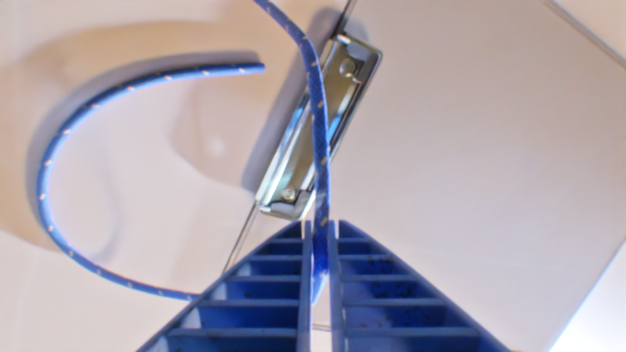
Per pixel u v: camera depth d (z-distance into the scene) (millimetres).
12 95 179
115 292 230
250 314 94
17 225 200
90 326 232
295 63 217
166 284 239
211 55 201
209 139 216
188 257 237
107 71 189
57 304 221
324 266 130
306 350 80
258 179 234
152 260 230
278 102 222
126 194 212
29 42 174
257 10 201
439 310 93
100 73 188
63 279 217
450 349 84
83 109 187
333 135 234
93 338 236
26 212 199
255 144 226
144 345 81
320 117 128
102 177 205
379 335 84
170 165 214
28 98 182
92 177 203
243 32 202
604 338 442
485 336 82
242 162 227
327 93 224
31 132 187
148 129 204
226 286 104
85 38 181
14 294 211
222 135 218
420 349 85
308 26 212
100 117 195
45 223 199
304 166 236
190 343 85
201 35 196
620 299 423
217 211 233
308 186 241
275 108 222
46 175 192
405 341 84
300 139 229
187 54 197
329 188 126
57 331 227
